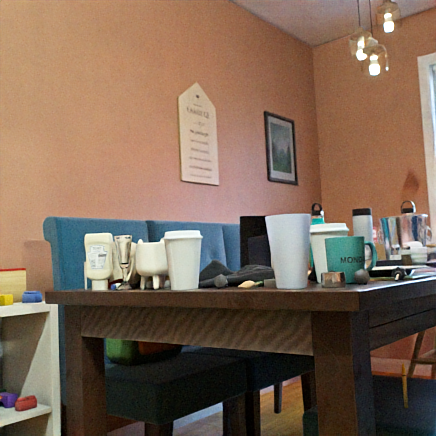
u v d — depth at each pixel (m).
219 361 1.804
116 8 2.580
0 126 2.060
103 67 2.485
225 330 1.083
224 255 2.502
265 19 3.598
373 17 3.645
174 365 1.725
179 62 2.904
